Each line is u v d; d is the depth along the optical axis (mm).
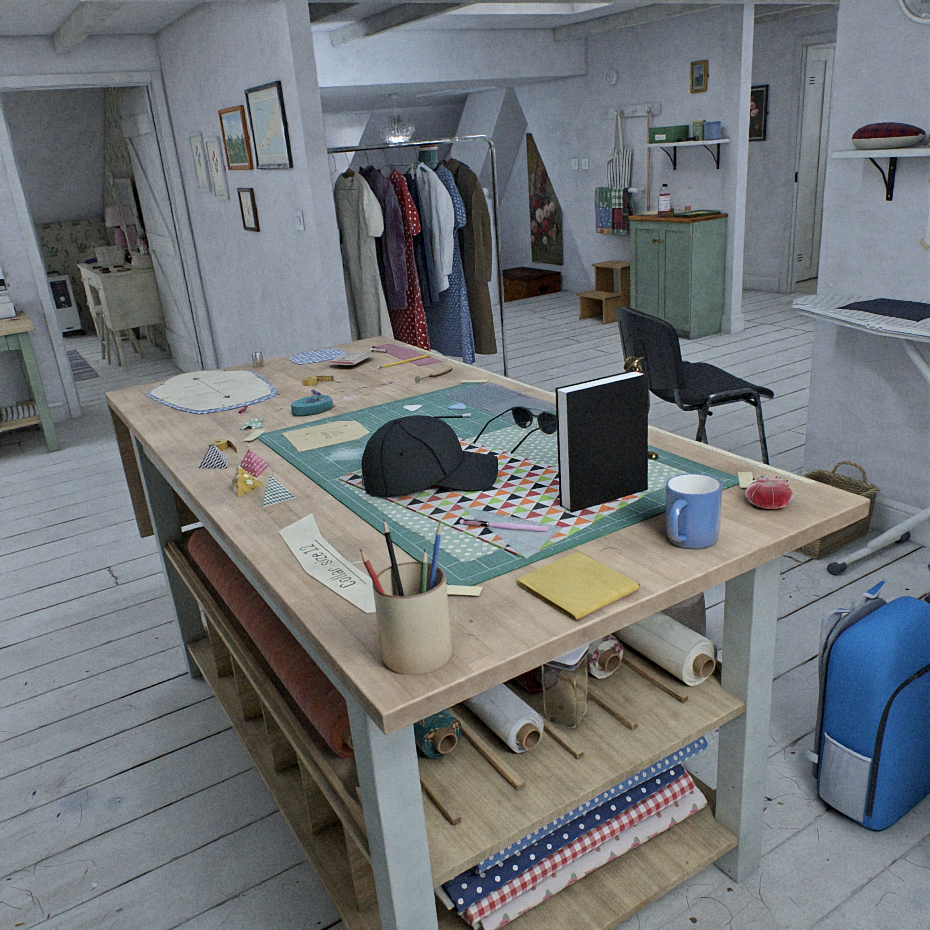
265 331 4745
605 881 1655
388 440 1498
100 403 5770
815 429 3347
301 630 1168
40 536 3751
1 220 4955
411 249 4083
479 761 1512
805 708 2279
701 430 3327
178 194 5413
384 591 1047
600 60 6635
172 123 5282
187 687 2593
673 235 5979
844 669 1799
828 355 3208
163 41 4989
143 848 1998
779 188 7164
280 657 1730
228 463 1766
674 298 6130
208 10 4186
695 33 5798
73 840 2040
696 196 6161
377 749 1145
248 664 1857
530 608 1138
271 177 4035
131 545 3587
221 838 2014
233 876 1900
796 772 2062
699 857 1691
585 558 1232
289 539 1395
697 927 1689
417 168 4151
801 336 5972
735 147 5759
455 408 1981
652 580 1182
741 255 6050
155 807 2122
